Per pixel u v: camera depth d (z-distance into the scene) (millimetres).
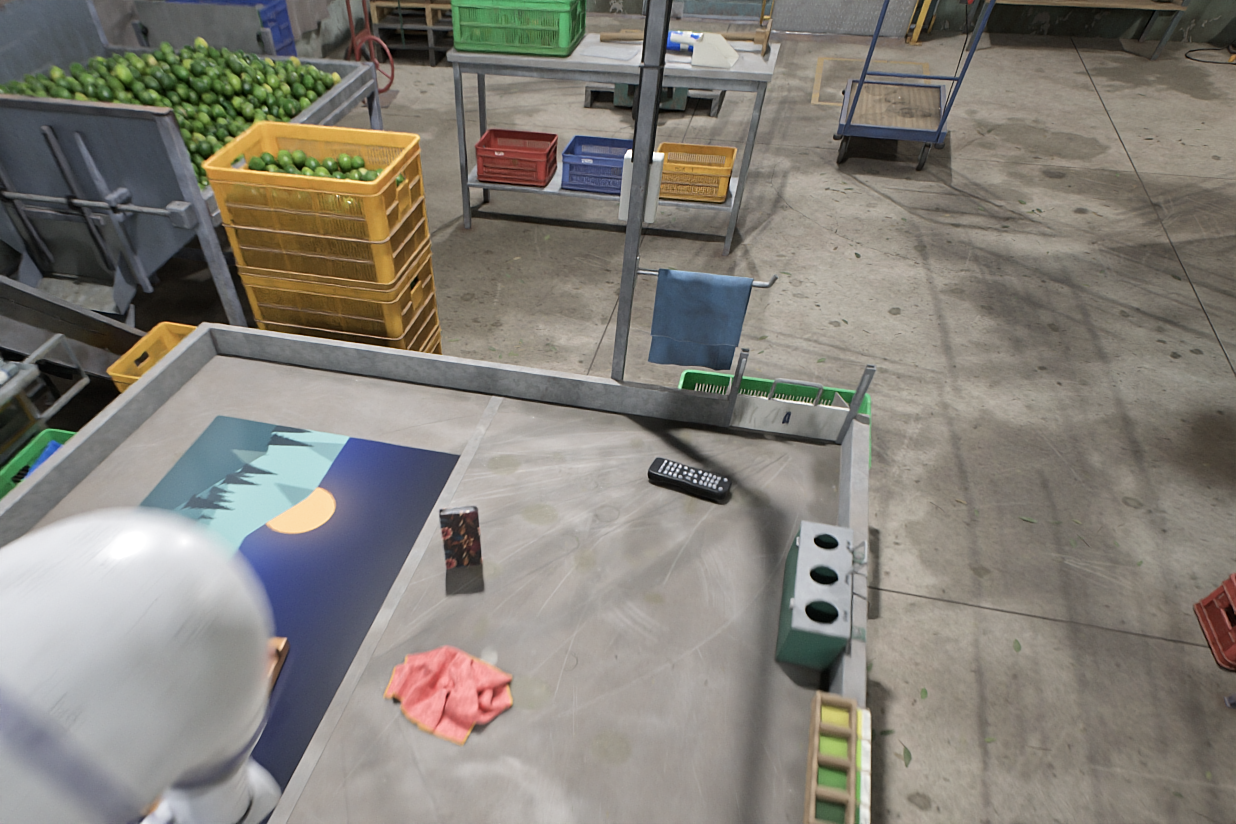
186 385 1849
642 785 1159
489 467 1632
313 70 3044
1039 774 1949
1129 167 4204
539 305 3454
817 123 4716
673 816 1126
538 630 1352
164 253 2661
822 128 4664
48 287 2834
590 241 3825
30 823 247
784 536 1482
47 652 244
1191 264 3532
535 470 1622
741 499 1550
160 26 3418
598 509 1542
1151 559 2400
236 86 2819
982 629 2245
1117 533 2474
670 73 3143
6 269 3623
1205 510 2529
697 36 3172
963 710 2074
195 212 2449
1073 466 2683
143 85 2623
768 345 3206
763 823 1116
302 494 1588
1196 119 4600
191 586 278
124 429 1707
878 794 1927
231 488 1605
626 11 6243
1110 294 3388
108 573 260
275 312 2432
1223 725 2024
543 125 4807
